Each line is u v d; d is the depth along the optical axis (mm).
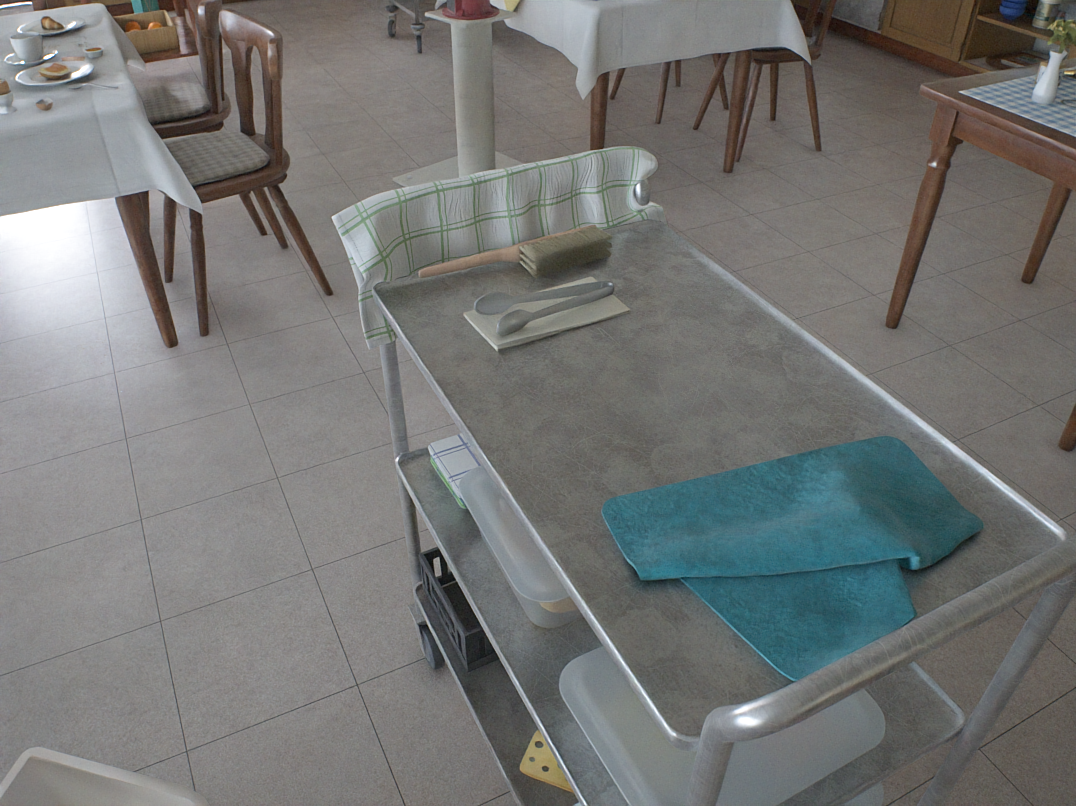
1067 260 3040
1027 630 864
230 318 2704
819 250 3073
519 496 875
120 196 2256
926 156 3778
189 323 2681
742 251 3061
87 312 2732
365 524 2010
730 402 998
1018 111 2096
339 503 2064
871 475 894
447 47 5017
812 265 2986
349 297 2803
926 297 2825
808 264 2992
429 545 1960
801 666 711
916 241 2474
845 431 957
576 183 1285
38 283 2878
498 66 4729
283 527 2000
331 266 2964
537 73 4634
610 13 2857
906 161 3728
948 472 905
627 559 805
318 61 4811
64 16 2795
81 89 2194
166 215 2708
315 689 1662
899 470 903
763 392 1013
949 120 2241
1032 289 2875
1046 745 1564
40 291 2836
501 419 972
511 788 1278
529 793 1282
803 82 4561
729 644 734
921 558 782
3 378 2452
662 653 727
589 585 785
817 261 3009
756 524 835
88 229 3191
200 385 2429
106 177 2140
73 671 1684
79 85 2200
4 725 1586
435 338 1098
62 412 2330
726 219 3260
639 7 2894
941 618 618
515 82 4513
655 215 1351
